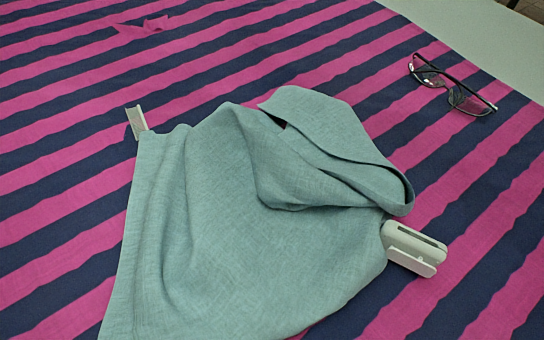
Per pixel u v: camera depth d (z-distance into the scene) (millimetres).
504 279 347
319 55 539
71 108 440
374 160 362
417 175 414
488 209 395
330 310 298
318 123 411
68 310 302
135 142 412
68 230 345
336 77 515
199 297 299
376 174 336
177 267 310
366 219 337
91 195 370
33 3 573
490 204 399
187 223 354
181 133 402
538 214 396
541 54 591
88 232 345
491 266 354
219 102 462
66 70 482
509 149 453
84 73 481
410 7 654
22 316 296
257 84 489
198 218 318
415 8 653
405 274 342
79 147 405
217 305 298
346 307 319
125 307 297
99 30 542
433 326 315
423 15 640
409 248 319
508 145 457
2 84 458
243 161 391
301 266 333
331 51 548
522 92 527
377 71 530
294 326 290
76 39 525
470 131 467
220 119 380
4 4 565
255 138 348
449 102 494
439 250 310
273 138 345
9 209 352
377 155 377
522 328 320
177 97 466
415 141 449
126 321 285
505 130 473
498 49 591
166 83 481
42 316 298
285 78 501
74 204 362
